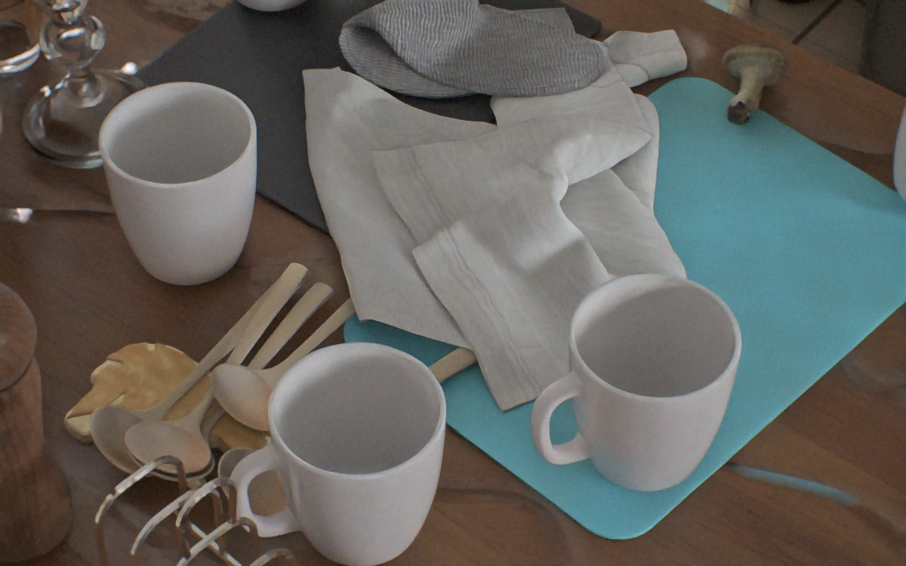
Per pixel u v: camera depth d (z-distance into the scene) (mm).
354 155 1267
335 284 1211
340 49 1345
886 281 1216
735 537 1094
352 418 1091
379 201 1245
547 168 1210
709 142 1293
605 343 1113
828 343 1183
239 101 1181
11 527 1055
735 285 1212
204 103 1198
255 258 1224
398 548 1066
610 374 1127
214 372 1125
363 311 1166
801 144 1293
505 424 1140
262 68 1331
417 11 1326
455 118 1302
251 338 1155
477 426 1139
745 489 1115
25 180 1265
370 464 1106
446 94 1309
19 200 1253
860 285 1214
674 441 1062
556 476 1116
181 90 1193
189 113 1204
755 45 1308
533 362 1166
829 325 1192
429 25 1326
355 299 1175
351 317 1191
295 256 1226
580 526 1097
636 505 1104
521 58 1315
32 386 1010
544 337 1179
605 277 1189
